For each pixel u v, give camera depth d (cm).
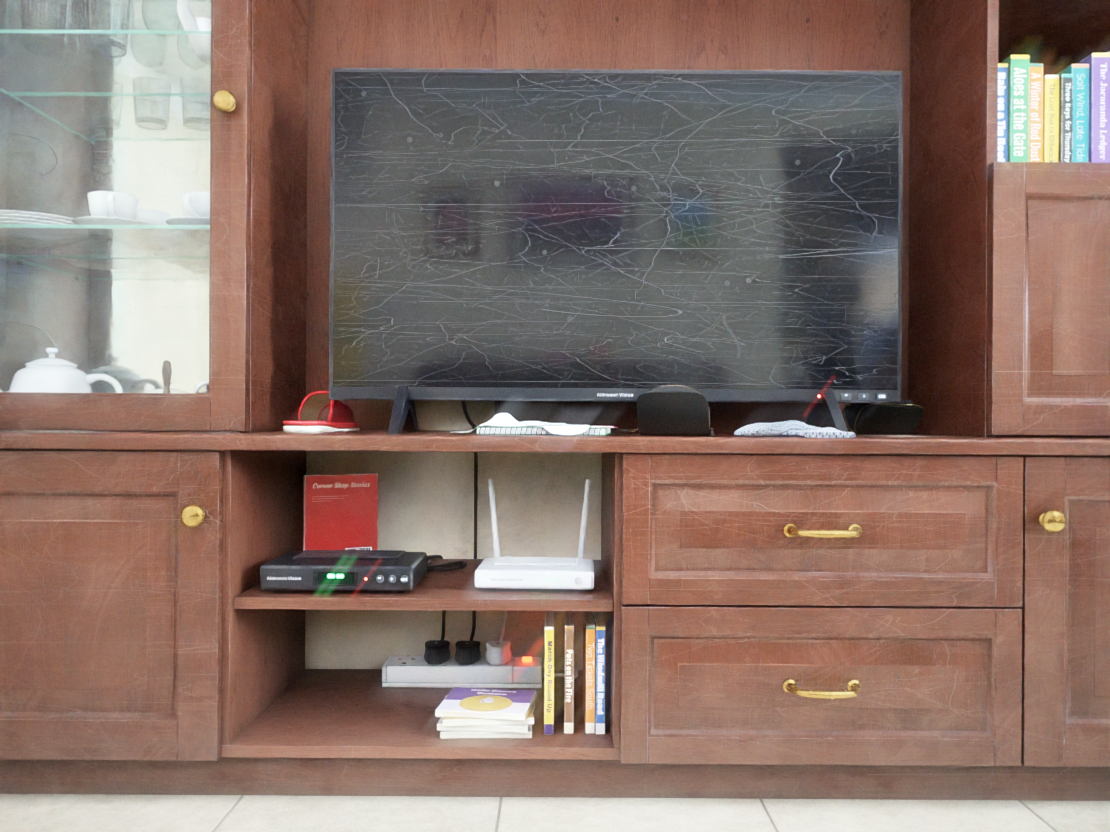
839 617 138.0
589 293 155.6
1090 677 138.2
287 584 144.0
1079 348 146.9
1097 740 138.0
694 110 155.5
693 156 155.5
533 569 147.6
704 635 138.2
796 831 131.9
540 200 155.6
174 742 138.2
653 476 138.1
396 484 187.5
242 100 147.0
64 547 138.3
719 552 138.4
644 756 138.0
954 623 138.0
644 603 138.1
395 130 155.6
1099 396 147.6
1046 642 138.0
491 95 155.6
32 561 138.3
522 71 155.7
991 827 133.5
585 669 148.2
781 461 138.1
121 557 138.3
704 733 138.4
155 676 138.6
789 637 138.3
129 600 138.3
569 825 133.4
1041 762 137.9
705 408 140.8
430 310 155.6
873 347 155.5
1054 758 137.9
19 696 138.6
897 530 138.1
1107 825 134.4
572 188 155.6
